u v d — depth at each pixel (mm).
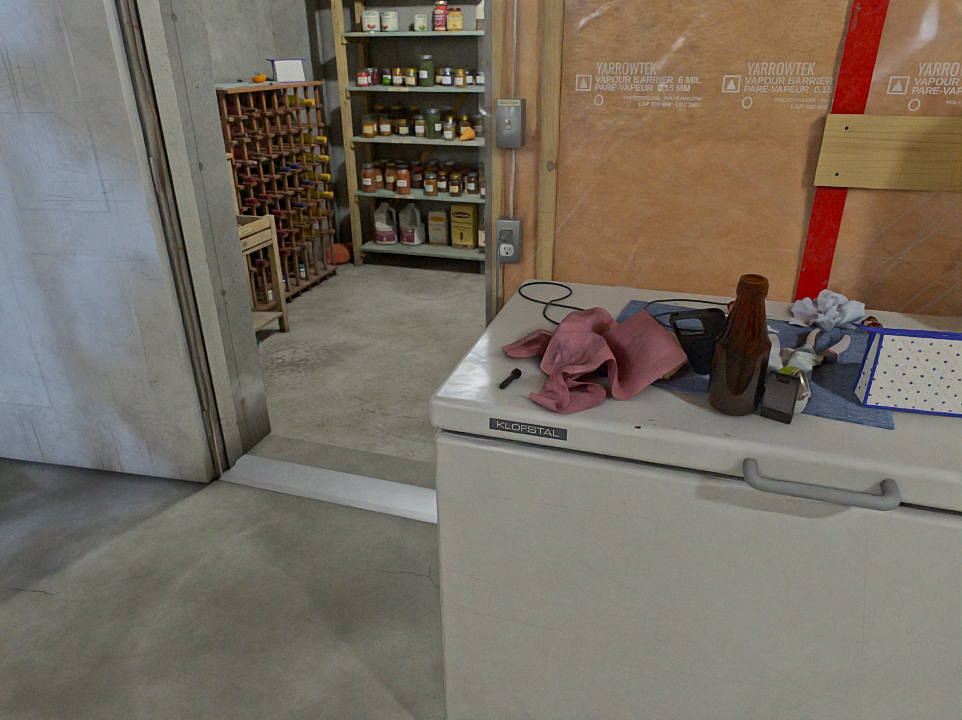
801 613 999
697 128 1439
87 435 2294
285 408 2774
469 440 1061
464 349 3307
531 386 1069
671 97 1414
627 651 1134
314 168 4005
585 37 1417
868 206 1399
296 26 4123
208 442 2275
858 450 895
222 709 1511
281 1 3952
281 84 3577
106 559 1958
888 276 1446
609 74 1434
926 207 1359
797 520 938
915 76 1277
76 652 1656
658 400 1024
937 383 962
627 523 1027
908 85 1288
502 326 1300
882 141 1320
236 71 3651
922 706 1002
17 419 2329
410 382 2984
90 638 1695
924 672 977
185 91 1962
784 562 972
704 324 983
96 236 1951
